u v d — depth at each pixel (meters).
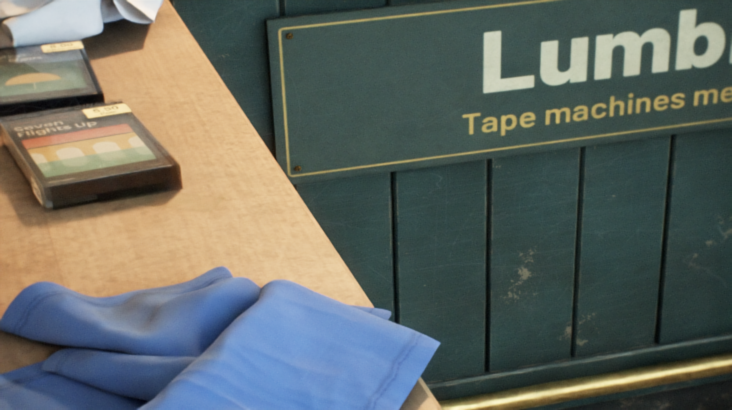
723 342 1.750
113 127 0.815
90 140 0.798
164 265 0.689
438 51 1.456
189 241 0.712
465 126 1.506
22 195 0.767
